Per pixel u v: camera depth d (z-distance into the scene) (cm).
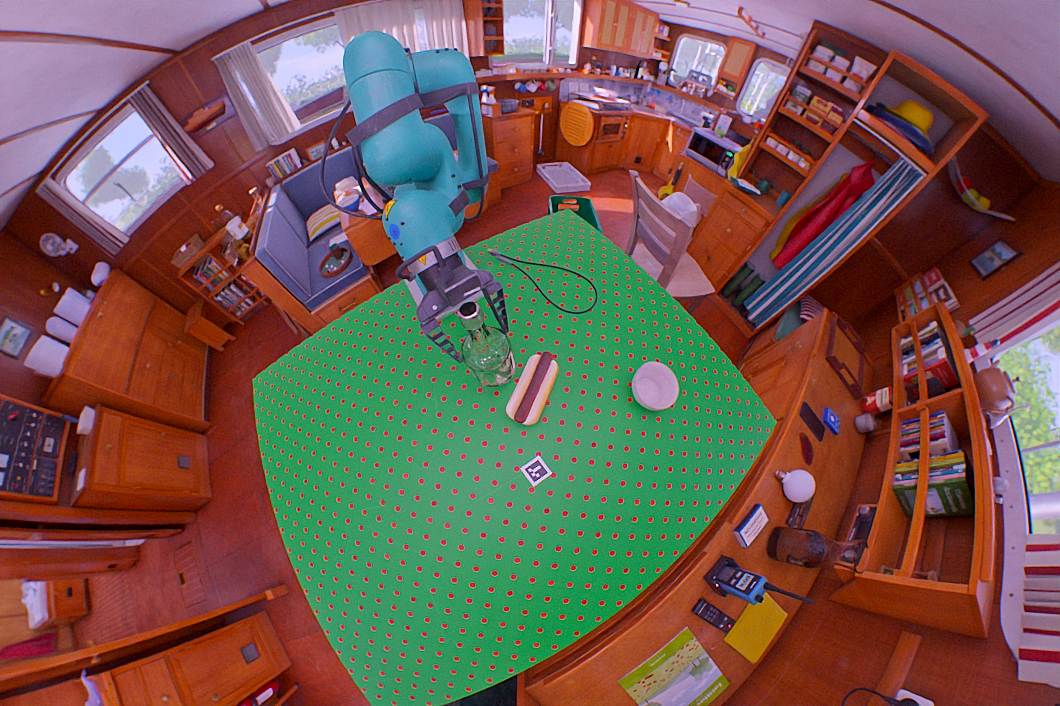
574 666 29.9
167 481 66.9
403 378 50.9
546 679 28.9
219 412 126.4
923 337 33.2
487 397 49.4
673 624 33.7
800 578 32.5
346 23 71.1
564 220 74.9
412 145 22.2
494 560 35.5
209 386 135.7
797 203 103.7
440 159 26.8
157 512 57.8
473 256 66.9
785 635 24.7
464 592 32.4
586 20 133.2
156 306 93.0
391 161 21.8
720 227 139.7
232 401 131.8
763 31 70.8
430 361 52.8
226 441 116.8
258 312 172.1
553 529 38.2
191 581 60.2
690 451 43.7
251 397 134.7
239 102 68.4
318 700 45.2
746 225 121.9
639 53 169.0
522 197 233.0
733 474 40.6
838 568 22.7
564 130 230.6
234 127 78.2
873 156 46.7
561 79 184.0
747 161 108.5
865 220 55.8
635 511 39.1
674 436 45.3
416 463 43.2
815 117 59.5
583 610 30.7
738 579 31.3
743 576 31.0
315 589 29.0
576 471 43.0
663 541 35.9
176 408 92.2
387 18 81.2
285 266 99.6
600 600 31.4
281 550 90.4
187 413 100.8
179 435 90.5
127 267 64.9
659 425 46.5
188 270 106.2
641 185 86.3
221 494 98.3
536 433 46.3
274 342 157.1
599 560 35.2
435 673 23.6
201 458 102.0
